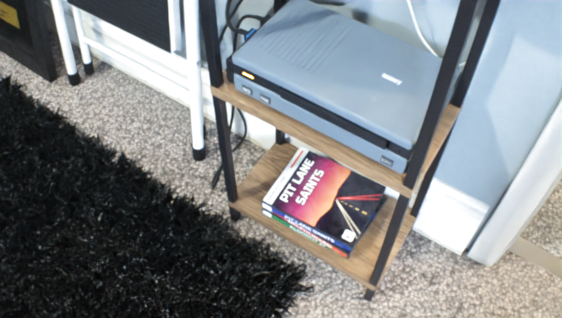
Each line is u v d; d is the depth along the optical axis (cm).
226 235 95.3
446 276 94.2
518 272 94.7
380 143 60.1
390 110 60.1
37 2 103.8
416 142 55.7
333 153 65.5
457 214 89.2
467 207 87.0
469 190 85.7
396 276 94.1
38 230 93.3
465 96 68.4
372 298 91.6
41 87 118.7
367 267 87.5
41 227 94.5
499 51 63.9
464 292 92.4
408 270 94.8
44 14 107.3
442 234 95.3
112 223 95.8
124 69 120.5
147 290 87.6
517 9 58.3
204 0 58.6
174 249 92.5
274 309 88.3
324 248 89.3
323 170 93.5
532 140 70.7
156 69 111.9
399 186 62.6
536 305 90.9
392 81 62.7
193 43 85.9
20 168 101.3
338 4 73.7
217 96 71.4
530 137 70.5
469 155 80.1
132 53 113.0
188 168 106.4
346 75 63.0
